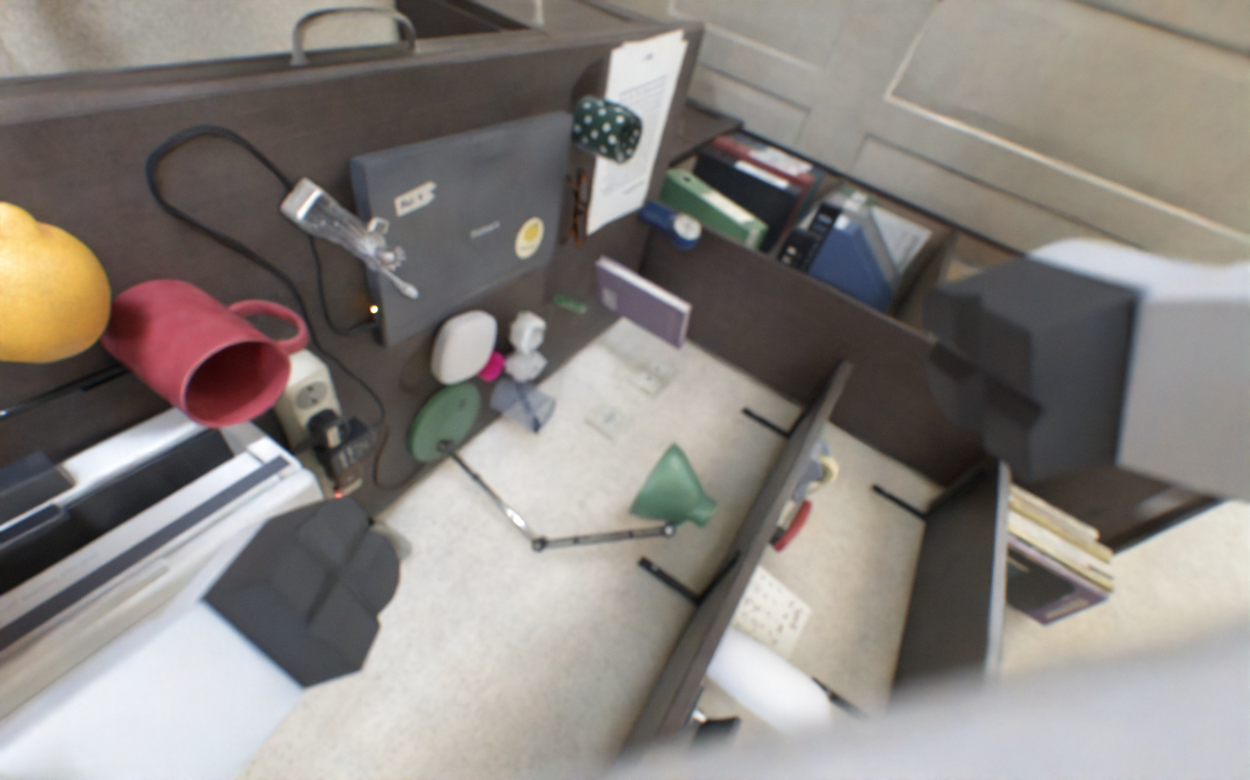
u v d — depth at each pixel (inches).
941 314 2.22
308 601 2.32
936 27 52.69
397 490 34.04
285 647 2.36
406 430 31.12
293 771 24.95
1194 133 47.24
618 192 37.55
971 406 2.29
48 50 18.09
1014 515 37.36
